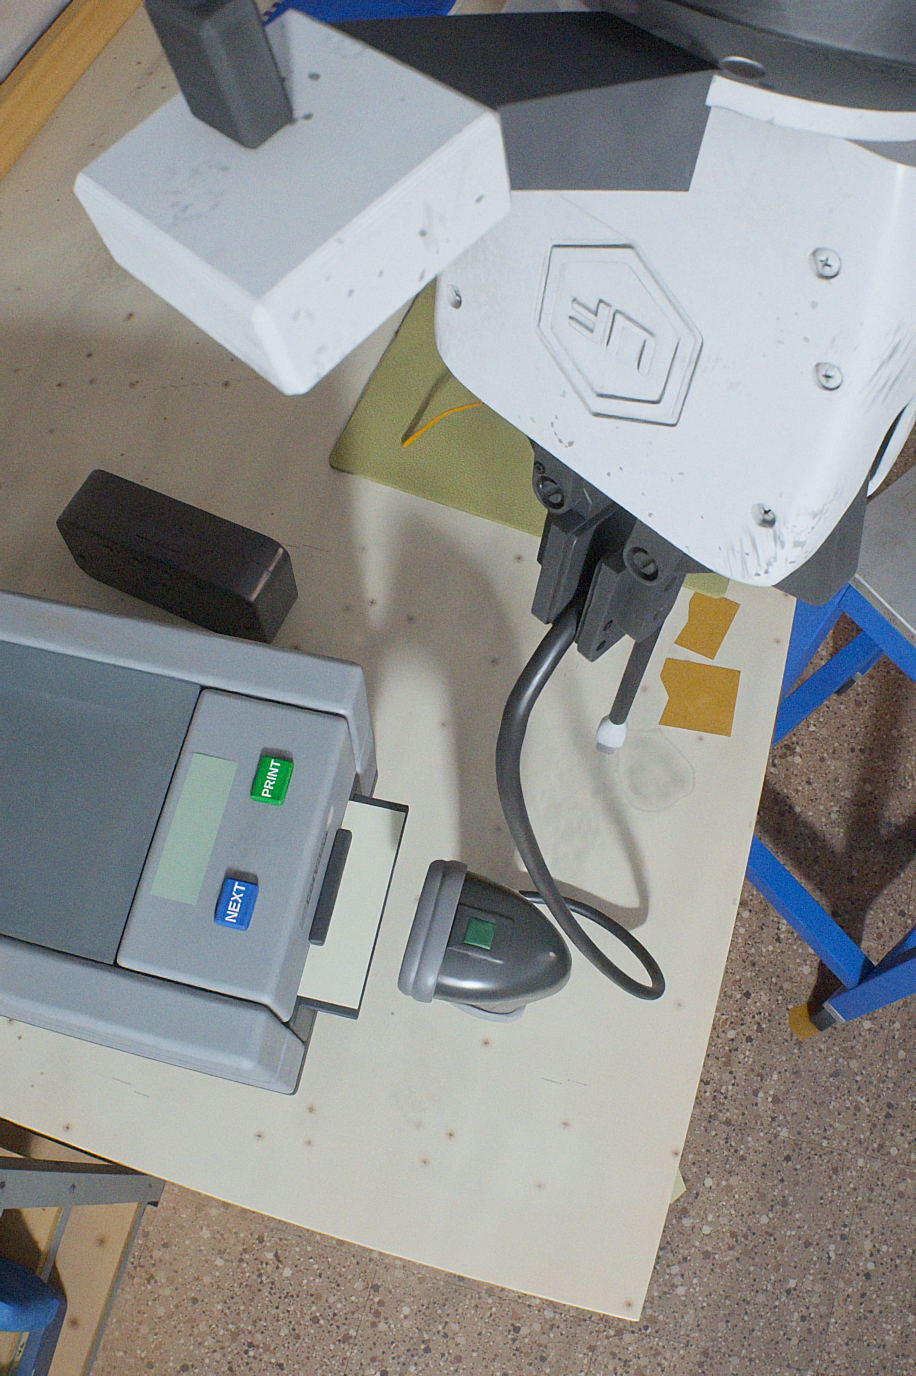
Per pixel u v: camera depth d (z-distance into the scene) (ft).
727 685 2.390
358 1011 1.821
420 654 2.405
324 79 0.386
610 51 0.467
